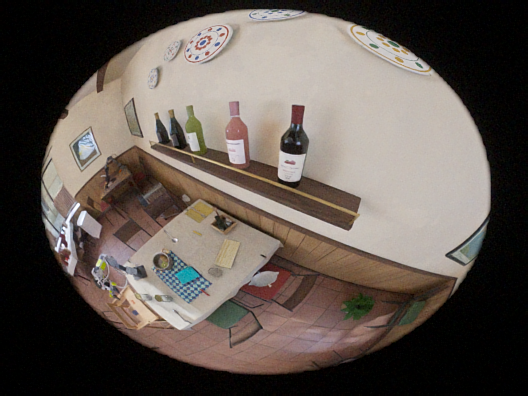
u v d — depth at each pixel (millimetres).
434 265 312
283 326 835
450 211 199
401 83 115
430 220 291
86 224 1086
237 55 248
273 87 329
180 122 695
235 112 388
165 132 779
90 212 1423
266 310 1039
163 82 472
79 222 931
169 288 646
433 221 281
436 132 140
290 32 104
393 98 173
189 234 1029
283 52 200
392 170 321
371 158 344
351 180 438
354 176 421
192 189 1405
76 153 740
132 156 2124
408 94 129
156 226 1833
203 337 566
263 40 164
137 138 1585
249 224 1224
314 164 479
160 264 783
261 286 896
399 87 131
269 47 191
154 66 347
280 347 507
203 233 1045
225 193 997
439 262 274
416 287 529
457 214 166
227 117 512
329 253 878
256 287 950
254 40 168
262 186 497
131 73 441
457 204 161
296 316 949
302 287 766
